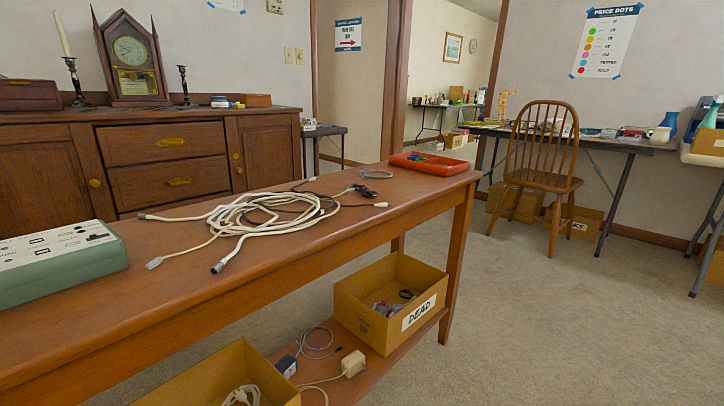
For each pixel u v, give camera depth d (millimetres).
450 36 5857
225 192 1772
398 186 876
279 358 975
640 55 2078
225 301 477
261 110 1794
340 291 1075
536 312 1521
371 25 3413
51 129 1200
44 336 335
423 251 2051
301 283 589
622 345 1339
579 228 2279
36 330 342
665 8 1959
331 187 849
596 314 1521
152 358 418
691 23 1904
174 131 1500
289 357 921
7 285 366
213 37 1956
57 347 322
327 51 3942
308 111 2626
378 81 3527
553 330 1411
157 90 1665
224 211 668
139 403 688
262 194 740
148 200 1495
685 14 1912
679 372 1223
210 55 1970
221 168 1713
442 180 948
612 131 1930
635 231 2304
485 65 7297
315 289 1633
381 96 3549
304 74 2505
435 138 6460
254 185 1895
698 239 2106
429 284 1251
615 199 1973
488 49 7193
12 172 1158
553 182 2025
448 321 1248
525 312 1514
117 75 1528
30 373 308
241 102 1905
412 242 2161
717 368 1249
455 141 5625
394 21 3160
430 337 1343
